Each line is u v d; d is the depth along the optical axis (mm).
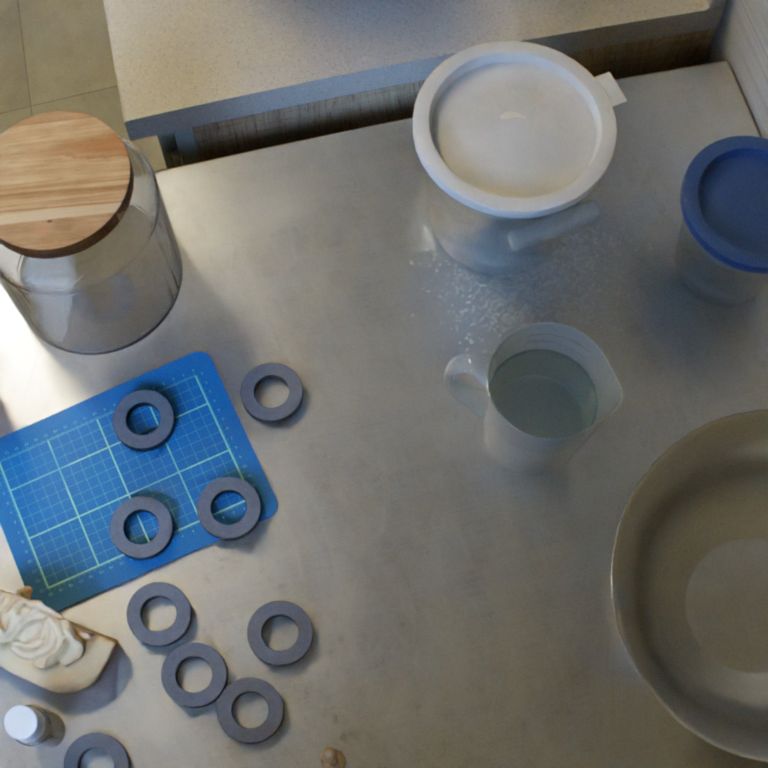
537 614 1083
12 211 1004
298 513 1116
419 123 1056
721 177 1095
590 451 1135
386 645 1075
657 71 1355
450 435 1141
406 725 1050
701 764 1035
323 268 1200
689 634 1072
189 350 1172
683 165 1240
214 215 1221
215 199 1228
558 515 1114
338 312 1184
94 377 1163
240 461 1130
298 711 1055
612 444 1137
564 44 1264
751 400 1151
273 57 1235
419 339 1174
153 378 1159
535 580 1094
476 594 1090
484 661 1069
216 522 1100
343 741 1045
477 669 1067
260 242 1211
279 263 1203
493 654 1071
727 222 1079
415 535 1109
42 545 1103
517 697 1058
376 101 1288
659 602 1071
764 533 1102
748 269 1058
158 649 1074
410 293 1191
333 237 1212
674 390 1155
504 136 1062
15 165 1019
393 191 1229
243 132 1283
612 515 1114
